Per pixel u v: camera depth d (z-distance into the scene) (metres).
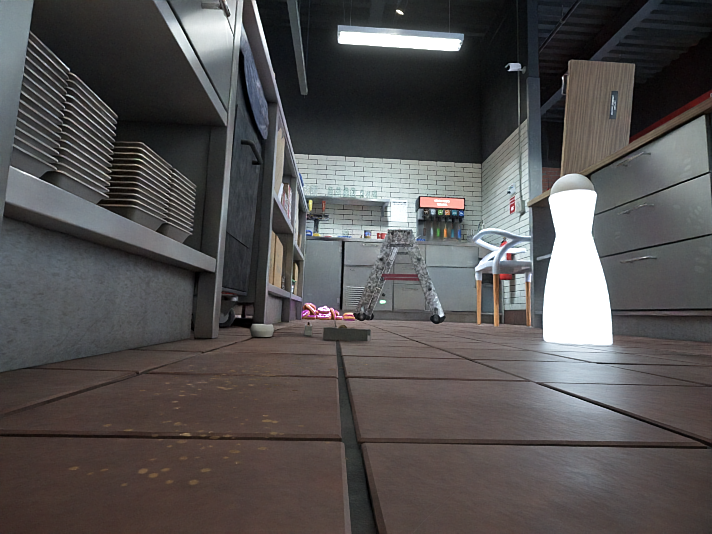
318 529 0.117
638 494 0.149
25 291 0.383
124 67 0.680
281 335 1.039
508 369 0.509
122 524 0.117
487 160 5.134
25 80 0.389
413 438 0.211
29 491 0.135
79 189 0.487
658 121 6.059
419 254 3.254
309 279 4.332
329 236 4.465
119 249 0.543
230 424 0.223
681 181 1.600
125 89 0.749
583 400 0.336
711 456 0.195
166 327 0.710
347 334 0.890
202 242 0.854
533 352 0.776
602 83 2.832
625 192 1.909
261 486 0.145
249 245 1.376
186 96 0.766
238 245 1.224
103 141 0.528
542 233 2.831
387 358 0.583
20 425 0.209
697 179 1.529
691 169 1.556
